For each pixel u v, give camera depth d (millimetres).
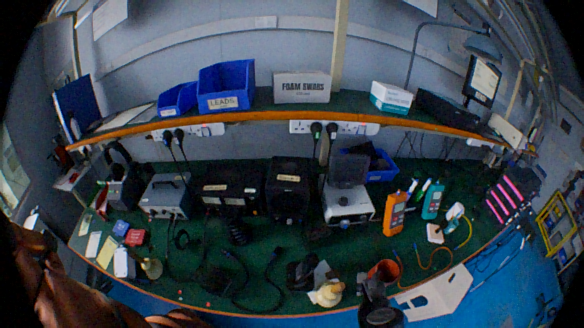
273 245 536
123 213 530
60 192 447
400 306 806
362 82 711
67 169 495
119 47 391
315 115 433
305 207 526
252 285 424
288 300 396
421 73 661
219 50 566
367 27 522
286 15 490
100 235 400
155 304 681
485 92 527
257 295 401
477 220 565
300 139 901
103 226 440
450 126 501
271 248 527
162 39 451
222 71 547
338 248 533
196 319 555
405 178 821
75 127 325
